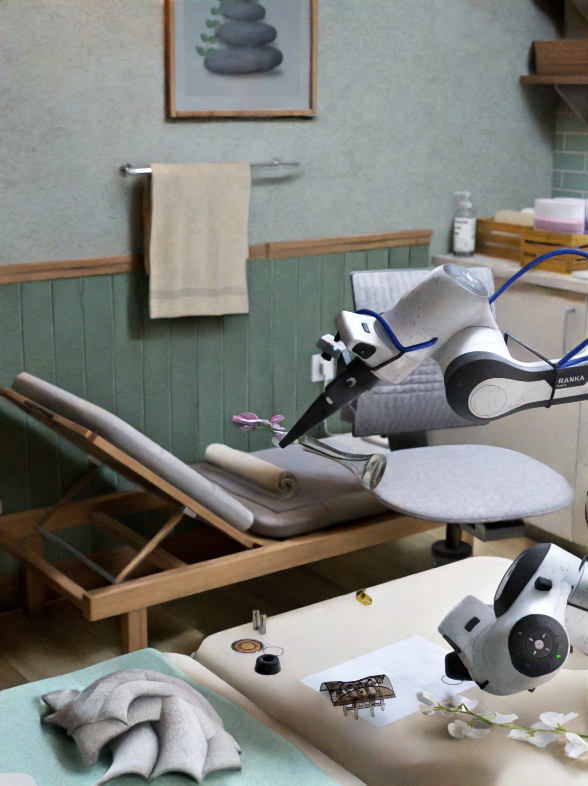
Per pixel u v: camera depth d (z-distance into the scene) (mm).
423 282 1666
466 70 4012
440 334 1666
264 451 3684
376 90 3814
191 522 3734
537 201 3788
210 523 3167
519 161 4237
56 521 3374
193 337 3602
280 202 3689
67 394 2953
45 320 3315
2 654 3183
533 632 1401
